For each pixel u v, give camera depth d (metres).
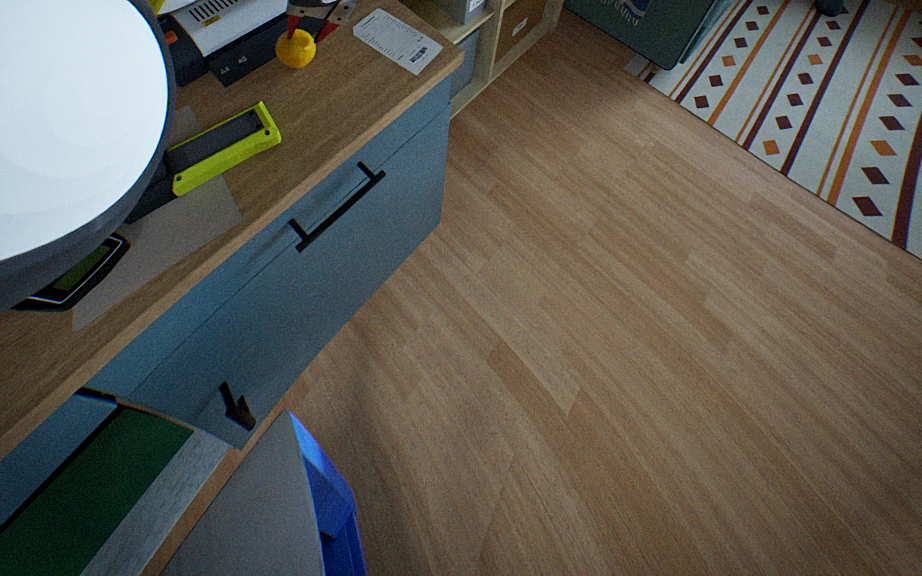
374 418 1.178
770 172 1.698
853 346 1.393
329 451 1.148
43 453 0.611
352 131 0.740
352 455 1.145
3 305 0.129
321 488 0.671
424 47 0.865
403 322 1.304
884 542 1.219
